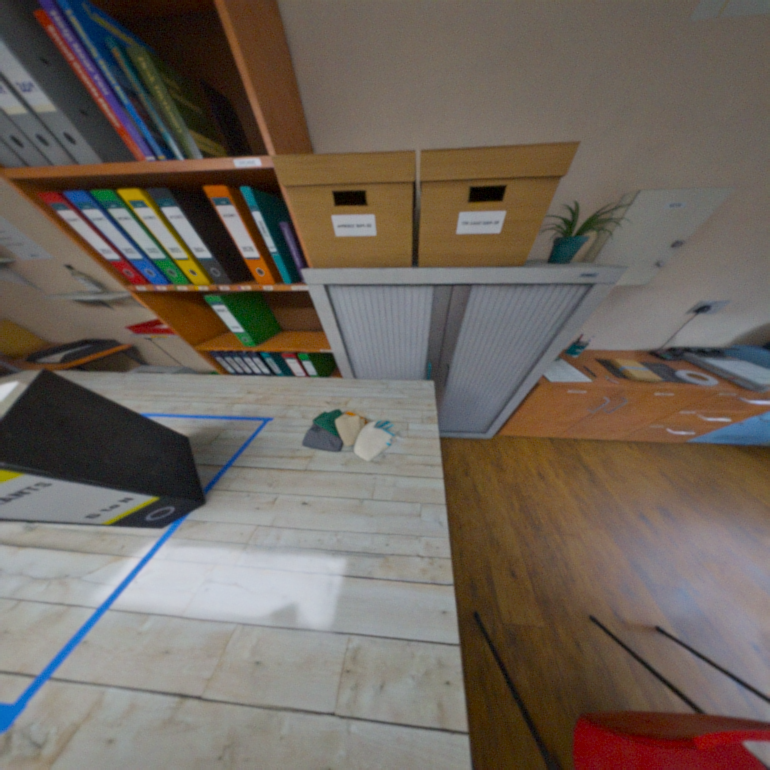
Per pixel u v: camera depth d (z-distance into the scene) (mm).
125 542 353
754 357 1088
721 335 1137
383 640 261
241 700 227
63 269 1075
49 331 1449
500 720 591
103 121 549
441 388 1041
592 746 380
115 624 275
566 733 575
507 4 482
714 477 1198
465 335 778
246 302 988
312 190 484
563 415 1157
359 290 662
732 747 376
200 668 245
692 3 469
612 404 1044
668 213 702
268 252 744
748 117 583
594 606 776
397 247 570
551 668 663
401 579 309
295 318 1200
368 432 503
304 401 674
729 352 1176
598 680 644
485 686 638
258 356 1160
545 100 582
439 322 732
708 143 623
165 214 633
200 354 1120
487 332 760
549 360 827
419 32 516
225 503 405
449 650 254
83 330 1420
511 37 513
